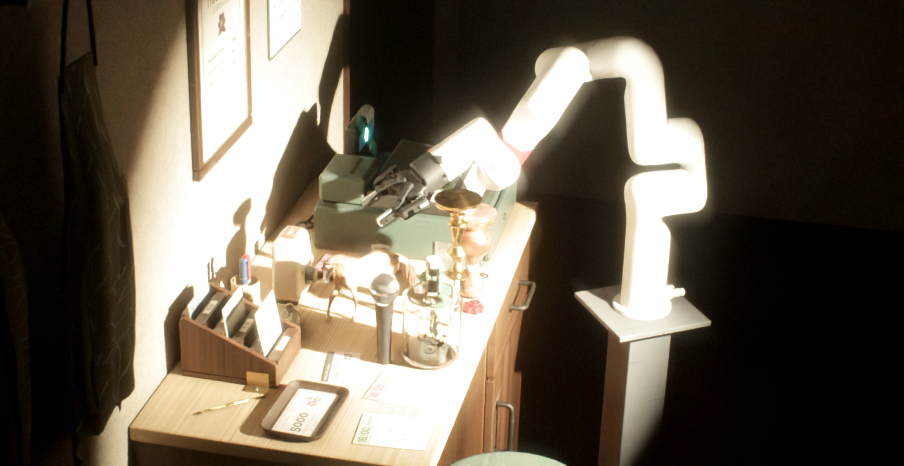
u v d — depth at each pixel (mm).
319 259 3298
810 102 5102
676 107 5207
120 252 2410
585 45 3362
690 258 5141
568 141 5337
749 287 4963
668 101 5204
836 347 4624
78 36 2342
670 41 5119
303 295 3173
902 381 4451
